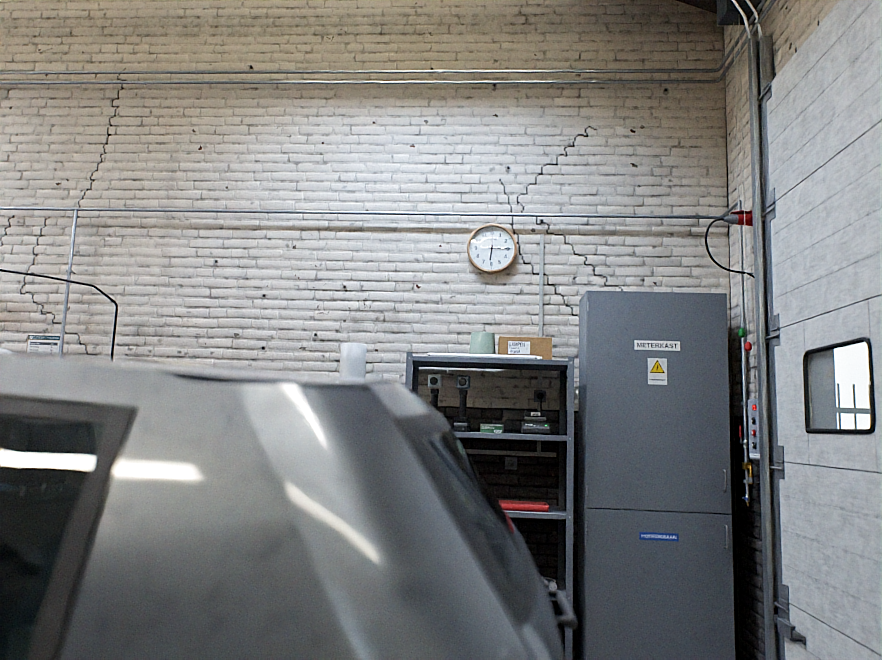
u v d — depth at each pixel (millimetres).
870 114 2467
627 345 3712
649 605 3518
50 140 4477
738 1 3637
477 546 1104
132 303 4279
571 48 4312
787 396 3083
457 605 954
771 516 3220
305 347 4161
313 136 4353
